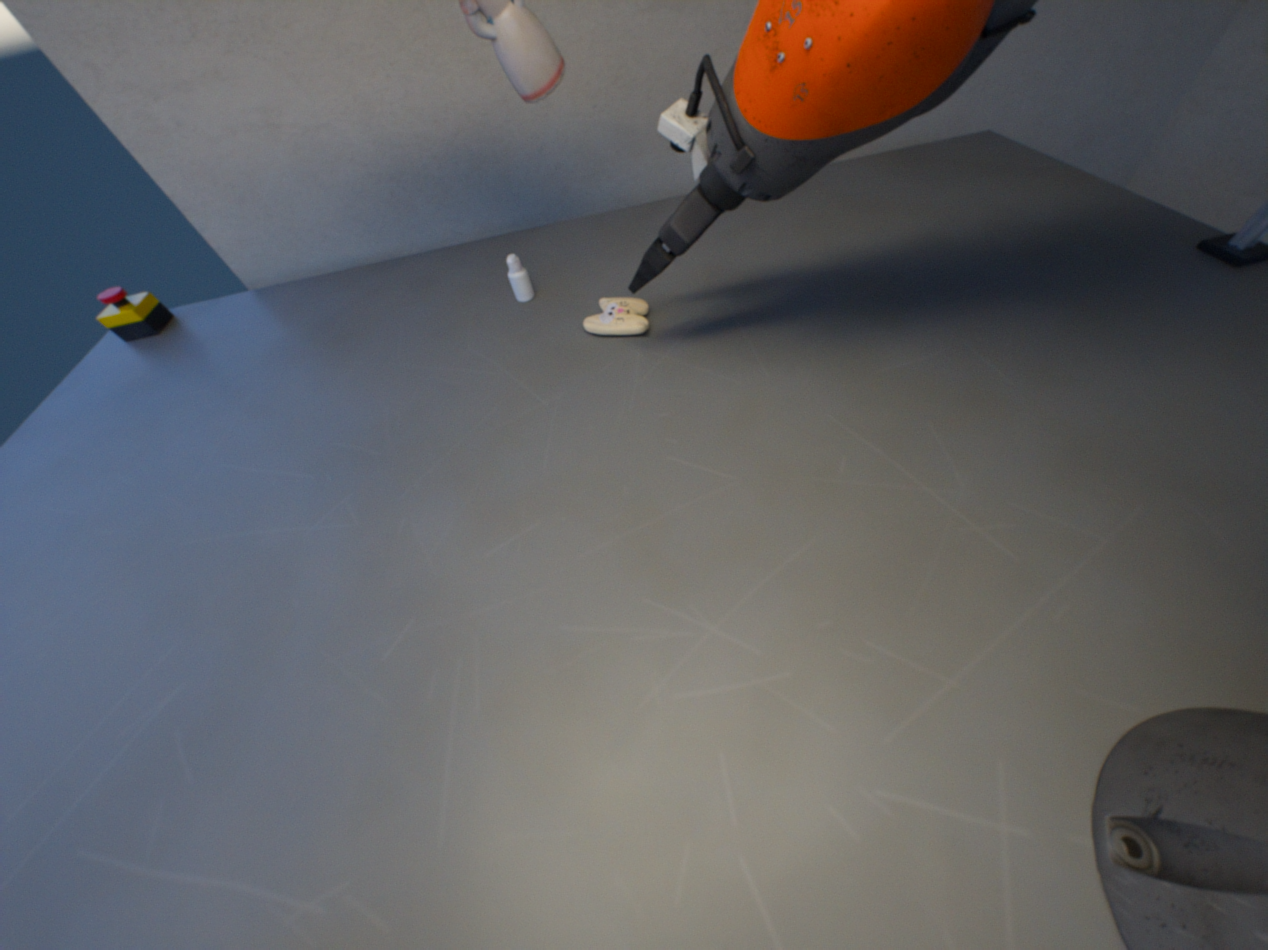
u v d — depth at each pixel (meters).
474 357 0.692
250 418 0.666
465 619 0.433
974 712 0.338
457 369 0.678
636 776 0.339
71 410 0.738
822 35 0.259
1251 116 1.105
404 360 0.709
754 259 0.769
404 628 0.434
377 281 0.886
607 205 1.064
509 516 0.501
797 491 0.476
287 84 0.784
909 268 0.699
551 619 0.423
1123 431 0.473
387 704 0.393
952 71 0.280
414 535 0.500
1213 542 0.393
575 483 0.518
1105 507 0.424
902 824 0.305
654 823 0.321
